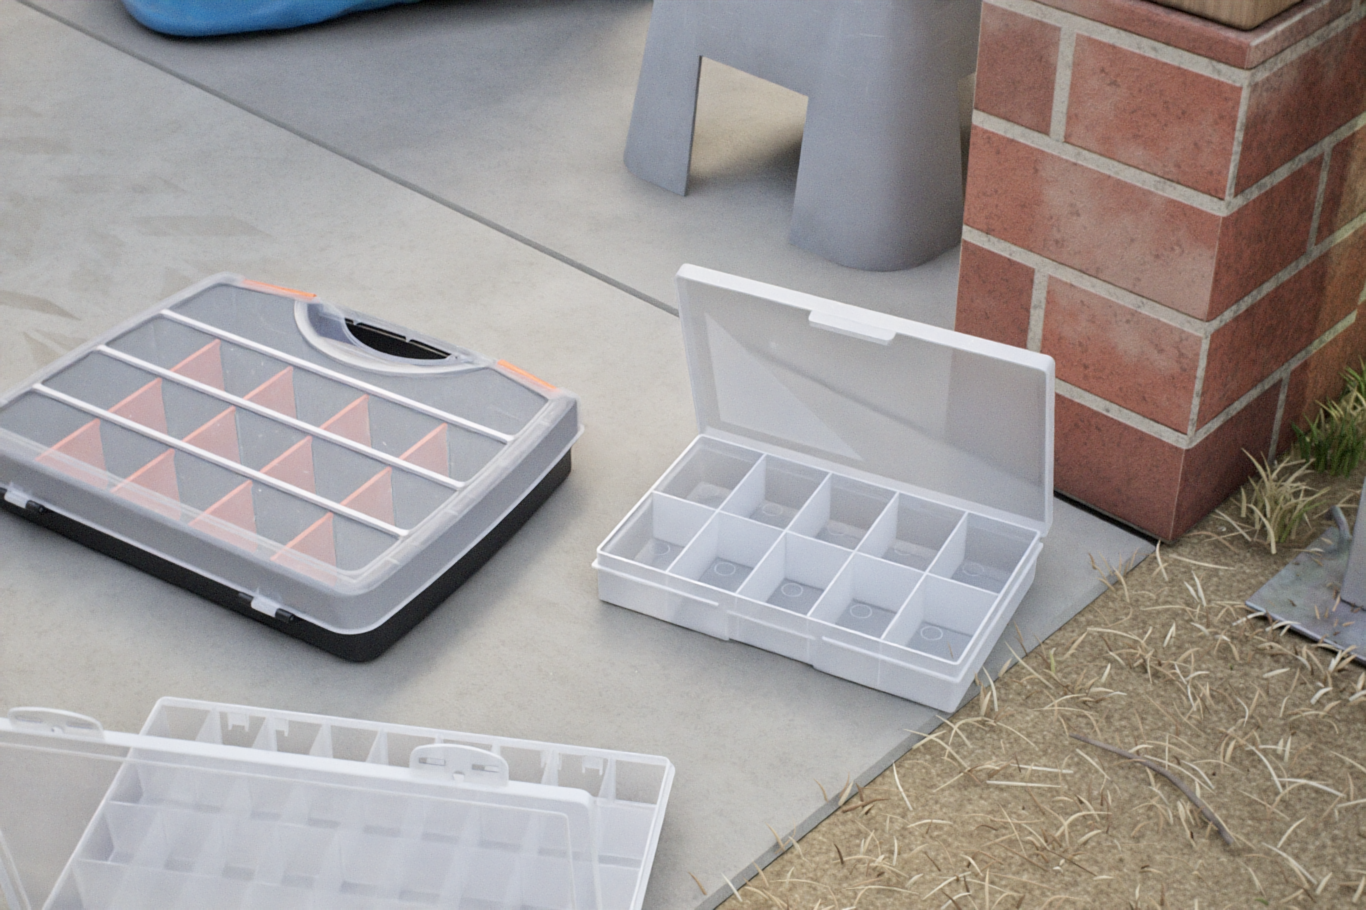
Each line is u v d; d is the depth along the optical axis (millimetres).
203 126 1774
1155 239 1224
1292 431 1384
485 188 1687
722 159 1729
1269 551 1318
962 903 1080
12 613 1256
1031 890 1087
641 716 1185
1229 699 1192
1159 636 1251
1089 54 1203
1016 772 1157
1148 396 1273
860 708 1191
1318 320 1344
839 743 1167
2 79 1846
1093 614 1267
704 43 1617
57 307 1538
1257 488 1329
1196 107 1170
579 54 1891
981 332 1343
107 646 1232
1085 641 1247
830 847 1111
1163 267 1228
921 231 1580
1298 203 1253
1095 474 1326
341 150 1740
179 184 1691
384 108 1802
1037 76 1233
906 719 1183
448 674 1213
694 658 1225
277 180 1697
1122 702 1204
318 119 1785
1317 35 1185
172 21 1888
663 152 1677
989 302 1328
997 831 1115
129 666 1218
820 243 1597
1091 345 1287
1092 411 1307
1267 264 1253
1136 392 1278
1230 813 1133
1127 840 1116
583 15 1960
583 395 1447
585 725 1178
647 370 1472
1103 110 1212
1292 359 1337
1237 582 1293
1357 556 1242
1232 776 1155
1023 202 1278
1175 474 1283
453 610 1259
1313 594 1267
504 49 1899
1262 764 1163
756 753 1161
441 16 1957
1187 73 1165
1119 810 1134
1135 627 1258
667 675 1213
